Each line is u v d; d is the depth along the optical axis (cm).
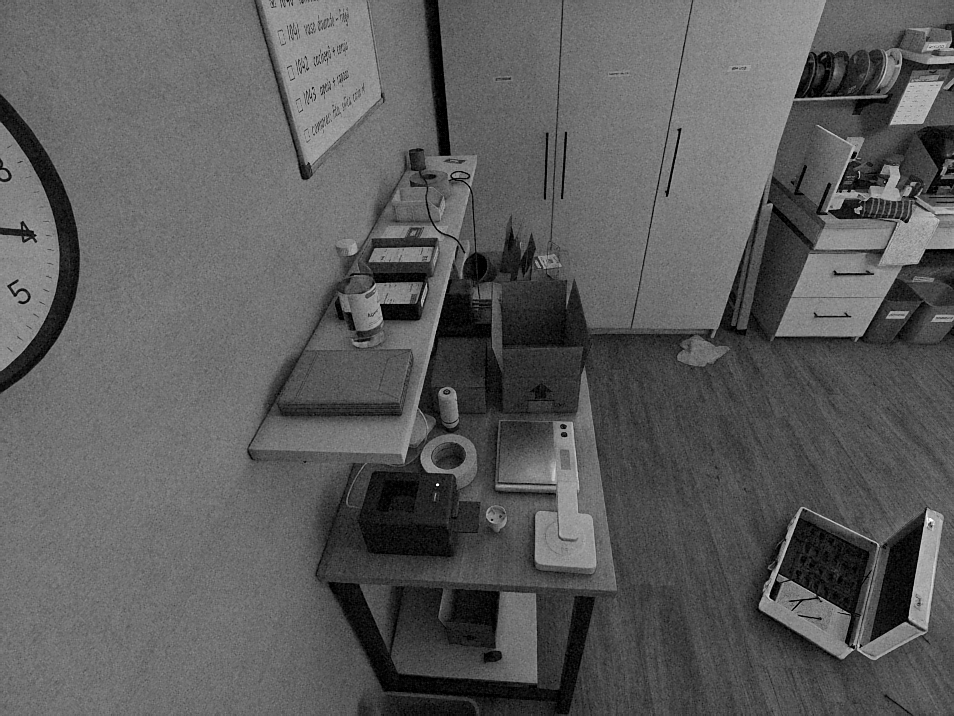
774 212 281.5
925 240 229.2
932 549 147.8
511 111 217.7
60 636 43.7
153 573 54.8
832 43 236.9
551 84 209.7
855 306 263.7
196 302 61.5
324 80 98.0
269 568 80.1
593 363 277.9
